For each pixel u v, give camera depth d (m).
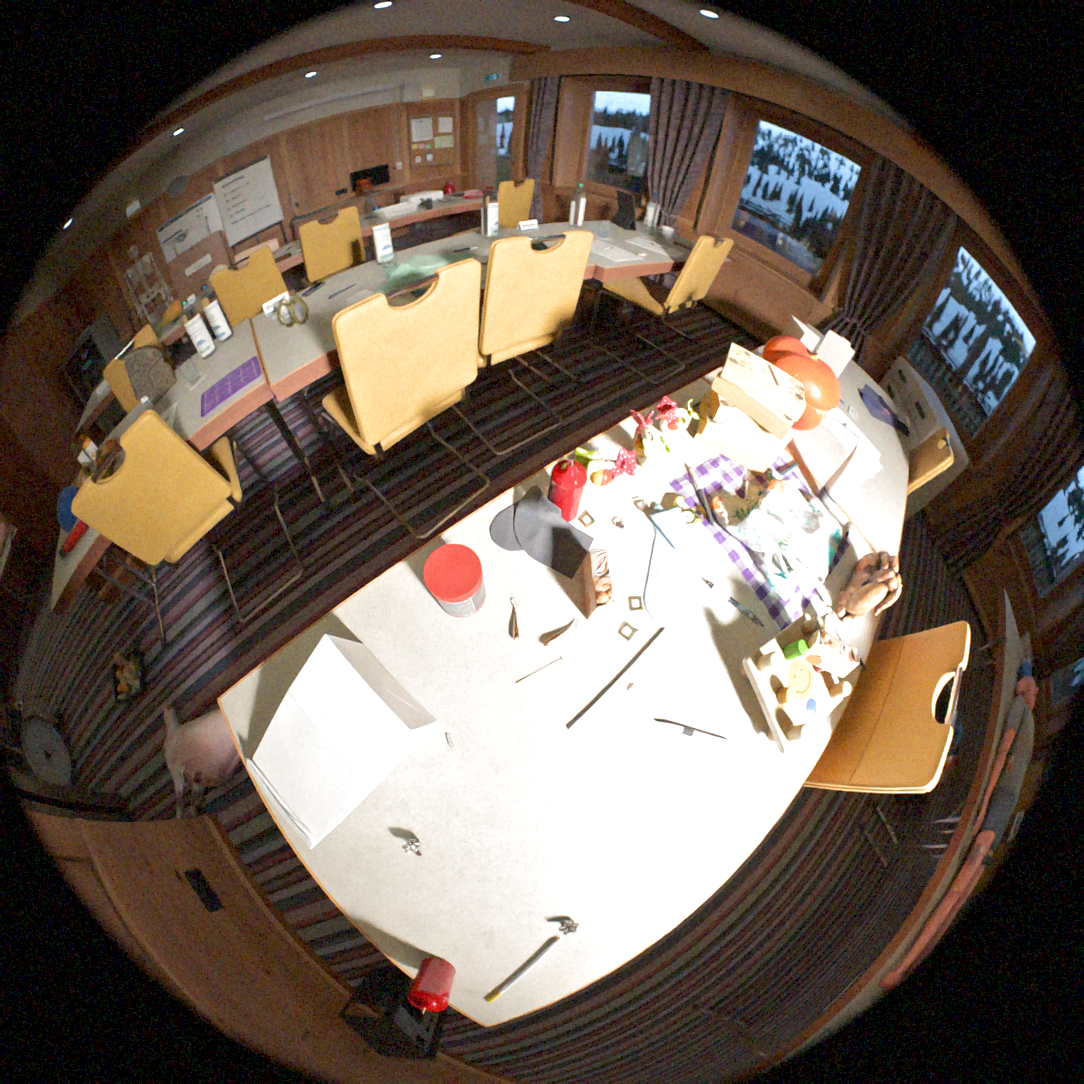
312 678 0.379
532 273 0.908
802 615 0.491
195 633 1.133
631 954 0.278
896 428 0.907
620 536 0.592
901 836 0.687
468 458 1.587
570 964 0.273
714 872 0.344
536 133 1.960
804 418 0.679
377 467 1.550
